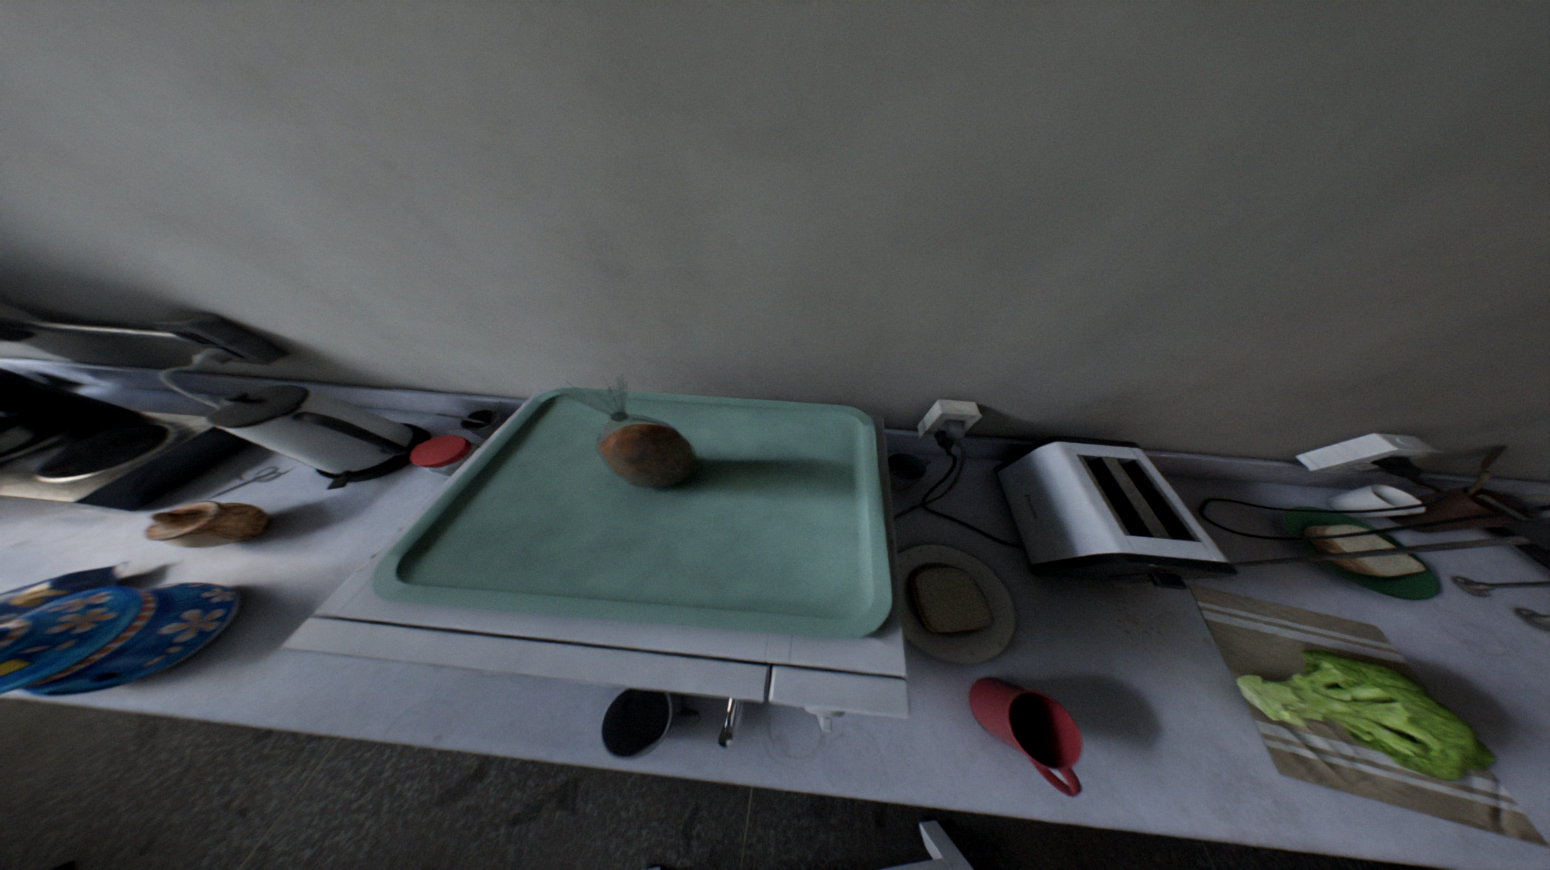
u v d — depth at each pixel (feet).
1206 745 1.463
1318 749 1.462
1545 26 0.675
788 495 1.247
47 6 0.843
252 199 1.252
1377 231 1.019
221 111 1.010
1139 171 0.941
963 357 1.655
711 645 0.924
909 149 0.943
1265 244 1.079
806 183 1.041
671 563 1.062
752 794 3.078
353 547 1.934
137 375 2.545
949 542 2.070
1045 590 1.891
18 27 0.883
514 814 2.952
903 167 0.982
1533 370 1.420
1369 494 2.175
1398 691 1.323
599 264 1.368
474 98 0.929
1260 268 1.147
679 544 1.105
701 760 1.382
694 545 1.104
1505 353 1.358
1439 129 0.816
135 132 1.083
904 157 0.961
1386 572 1.895
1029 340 1.521
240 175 1.176
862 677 0.891
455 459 2.064
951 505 2.251
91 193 1.289
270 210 1.285
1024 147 0.917
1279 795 1.365
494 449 1.322
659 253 1.300
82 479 1.934
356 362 2.196
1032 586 1.904
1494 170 0.873
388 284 1.567
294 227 1.342
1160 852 2.920
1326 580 1.981
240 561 1.861
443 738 1.404
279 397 1.845
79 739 3.184
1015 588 1.893
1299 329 1.345
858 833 2.939
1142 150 0.900
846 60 0.802
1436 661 1.711
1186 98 0.808
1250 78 0.771
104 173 1.214
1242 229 1.046
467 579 1.006
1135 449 1.909
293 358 2.222
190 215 1.336
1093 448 1.904
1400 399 1.643
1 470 1.957
